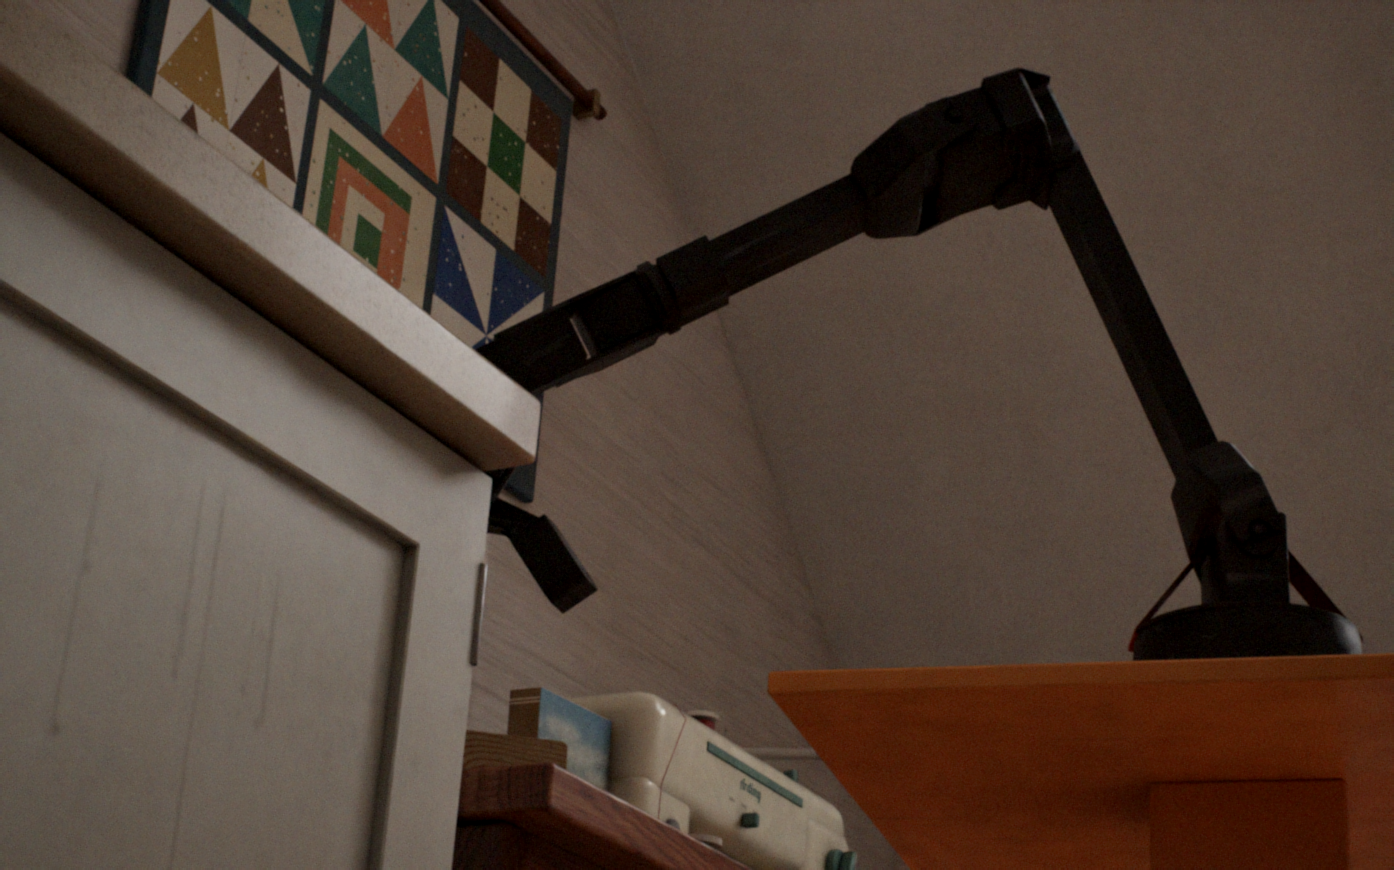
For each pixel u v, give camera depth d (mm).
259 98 1992
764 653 2807
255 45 1996
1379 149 2441
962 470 2802
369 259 2114
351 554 1006
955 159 1358
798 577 2929
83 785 834
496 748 1401
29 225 837
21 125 833
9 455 822
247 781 920
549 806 1109
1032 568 2833
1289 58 2429
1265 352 2595
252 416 943
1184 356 2631
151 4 1874
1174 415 1293
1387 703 1048
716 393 2781
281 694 947
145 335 888
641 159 2682
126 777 855
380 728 1008
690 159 2731
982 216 2636
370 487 1013
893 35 2570
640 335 1343
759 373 2837
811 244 1376
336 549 996
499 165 2353
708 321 2788
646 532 2569
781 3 2598
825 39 2601
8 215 827
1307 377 2591
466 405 1050
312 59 2073
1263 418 2633
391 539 1035
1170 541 2750
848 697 1088
